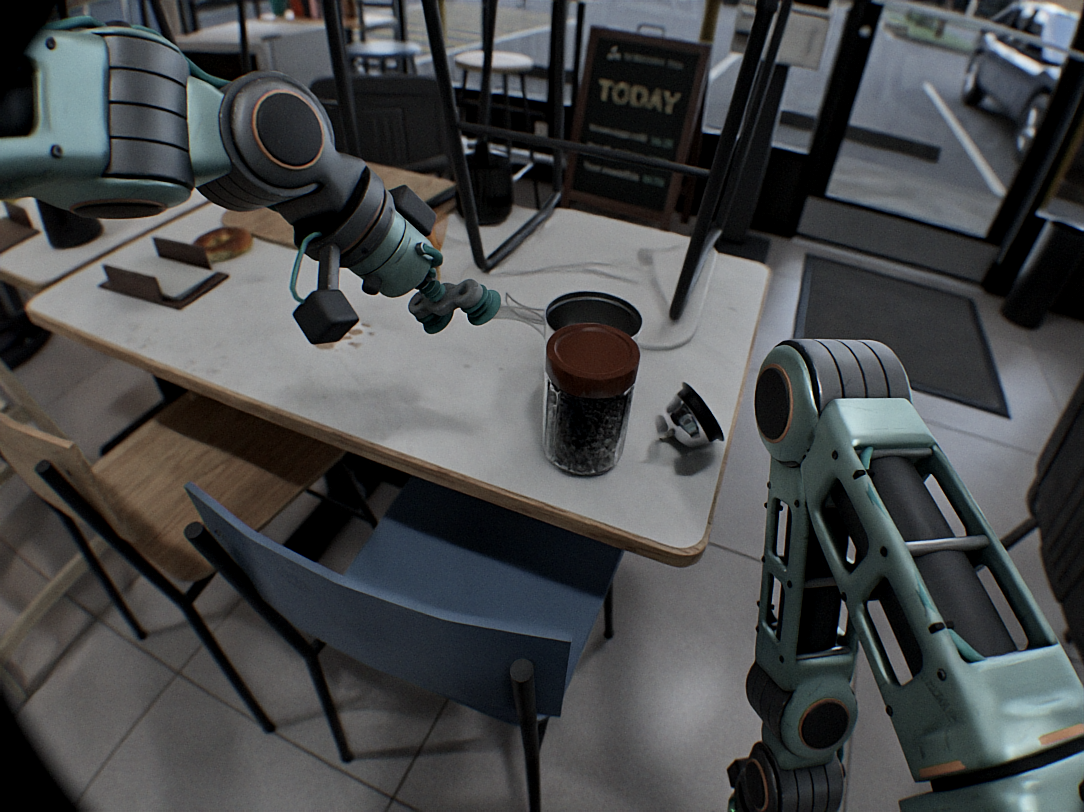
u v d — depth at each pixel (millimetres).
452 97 719
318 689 815
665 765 1071
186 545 837
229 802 931
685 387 669
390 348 785
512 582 852
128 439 982
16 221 989
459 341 811
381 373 743
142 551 818
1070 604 805
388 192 371
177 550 828
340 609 504
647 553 590
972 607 287
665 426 714
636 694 1175
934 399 2041
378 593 465
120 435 1544
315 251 347
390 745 1052
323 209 336
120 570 1249
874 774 1073
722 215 1076
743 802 508
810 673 434
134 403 1668
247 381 709
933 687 266
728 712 1159
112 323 775
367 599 470
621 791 1029
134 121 229
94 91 208
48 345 1835
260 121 278
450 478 630
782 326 2319
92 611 1161
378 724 1079
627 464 660
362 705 1103
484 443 665
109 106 220
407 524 912
